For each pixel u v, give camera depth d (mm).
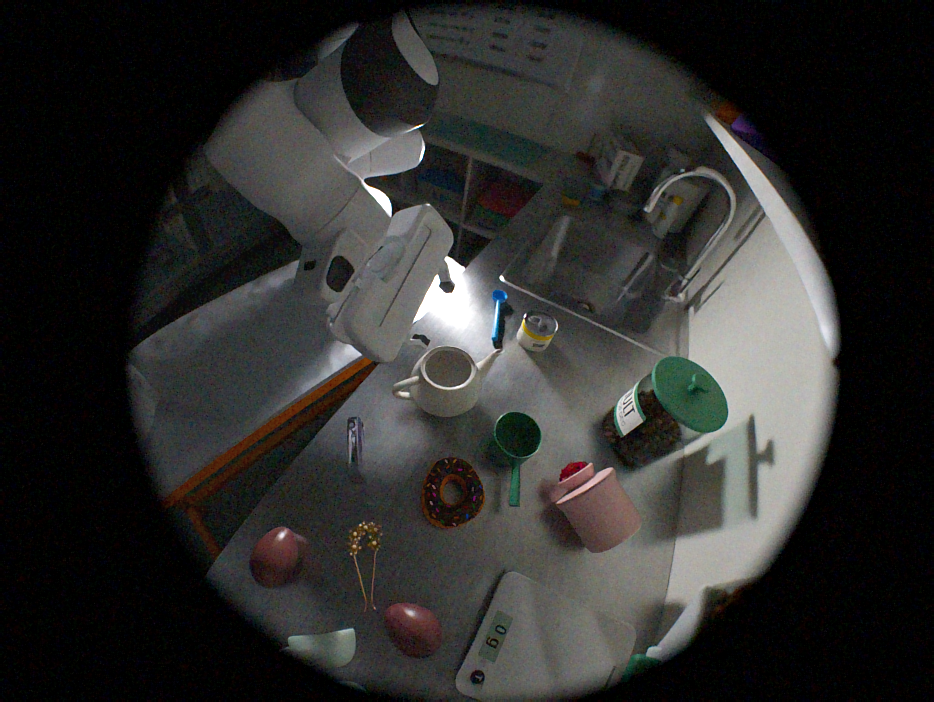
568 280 1149
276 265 1954
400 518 444
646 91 1279
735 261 725
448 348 550
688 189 1054
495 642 355
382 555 411
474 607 391
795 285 464
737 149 342
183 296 1673
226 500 1127
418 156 605
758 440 418
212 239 1664
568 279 1153
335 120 247
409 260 363
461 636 367
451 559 424
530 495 498
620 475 544
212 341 631
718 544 392
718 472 472
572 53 1284
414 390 519
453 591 399
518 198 1663
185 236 1565
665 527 498
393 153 565
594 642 368
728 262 761
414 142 579
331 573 384
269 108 198
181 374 571
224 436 523
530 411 592
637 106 1344
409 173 1713
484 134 1581
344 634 338
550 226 1024
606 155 1290
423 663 340
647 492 532
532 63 1388
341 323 314
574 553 454
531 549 449
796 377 392
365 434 510
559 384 642
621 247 1091
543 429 574
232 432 530
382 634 353
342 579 383
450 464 470
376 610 369
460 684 318
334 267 272
